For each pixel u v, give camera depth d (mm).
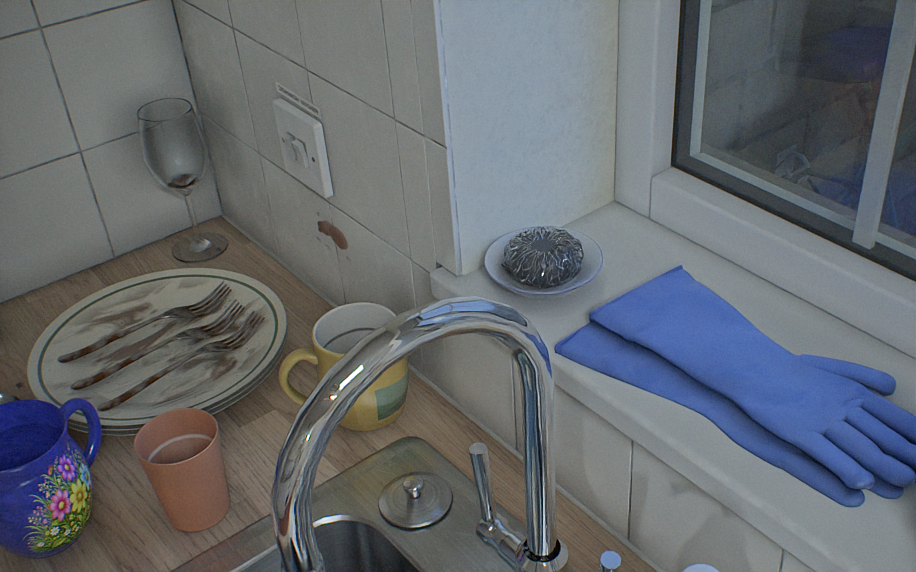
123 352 1117
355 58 925
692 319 867
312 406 566
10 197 1180
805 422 758
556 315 900
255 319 1145
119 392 1064
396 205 983
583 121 971
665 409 798
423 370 1092
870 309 850
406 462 993
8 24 1099
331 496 960
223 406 1035
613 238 997
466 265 950
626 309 877
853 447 740
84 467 902
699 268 952
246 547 913
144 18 1193
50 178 1201
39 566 906
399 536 919
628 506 882
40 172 1190
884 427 758
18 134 1156
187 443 946
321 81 996
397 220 994
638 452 833
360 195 1034
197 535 929
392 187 974
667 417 791
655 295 892
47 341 1112
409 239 990
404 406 1054
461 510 941
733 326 857
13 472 833
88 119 1201
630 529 894
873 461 731
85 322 1146
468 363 1002
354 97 960
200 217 1358
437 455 997
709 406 796
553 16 886
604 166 1021
